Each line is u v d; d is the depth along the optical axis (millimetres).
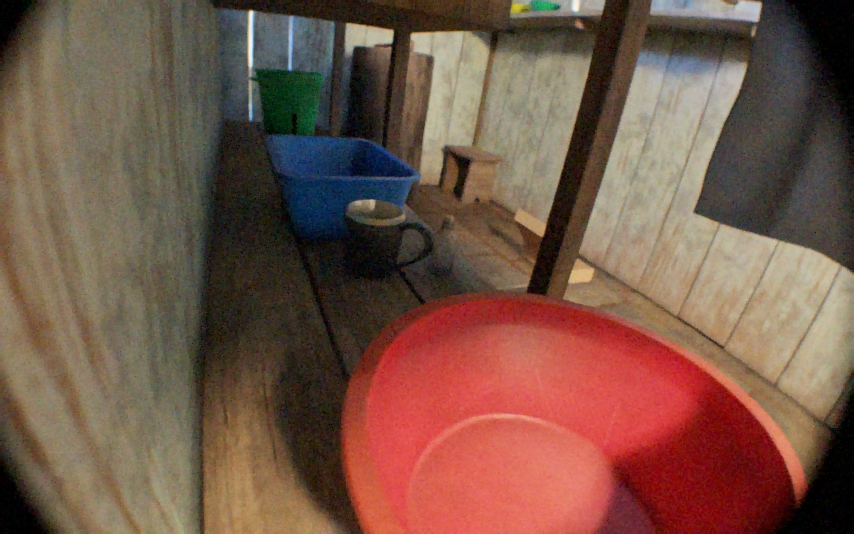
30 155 90
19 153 84
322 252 685
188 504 264
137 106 209
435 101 2298
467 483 327
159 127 275
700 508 276
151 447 194
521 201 2156
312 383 411
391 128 1198
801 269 1001
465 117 2417
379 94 1753
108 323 148
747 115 397
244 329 474
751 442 264
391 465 290
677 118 1329
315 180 629
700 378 317
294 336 475
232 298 527
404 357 329
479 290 636
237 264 610
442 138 2422
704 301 1288
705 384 313
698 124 1261
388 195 711
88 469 109
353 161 982
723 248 1220
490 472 340
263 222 767
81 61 123
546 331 394
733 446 278
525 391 399
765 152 391
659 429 337
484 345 388
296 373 421
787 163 369
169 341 273
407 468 322
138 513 150
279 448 336
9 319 77
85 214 130
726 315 1219
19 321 81
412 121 1818
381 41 2035
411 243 769
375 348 290
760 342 1116
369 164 947
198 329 457
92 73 135
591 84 506
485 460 351
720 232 1226
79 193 125
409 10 641
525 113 2078
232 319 487
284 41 1864
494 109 2322
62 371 102
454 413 380
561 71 1818
